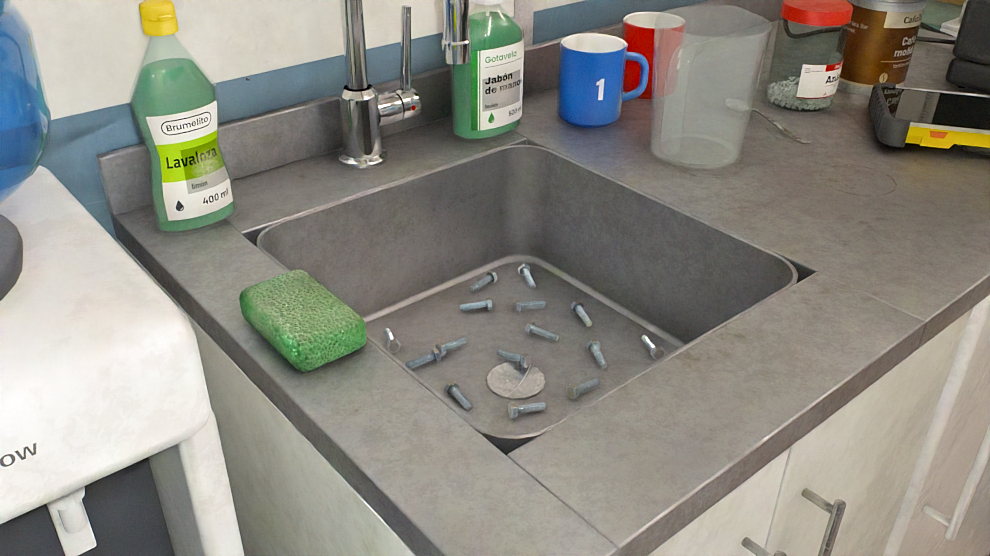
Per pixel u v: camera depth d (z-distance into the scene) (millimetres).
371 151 929
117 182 824
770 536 733
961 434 1044
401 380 625
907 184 908
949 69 1154
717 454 563
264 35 876
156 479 706
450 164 945
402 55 928
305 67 920
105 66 788
